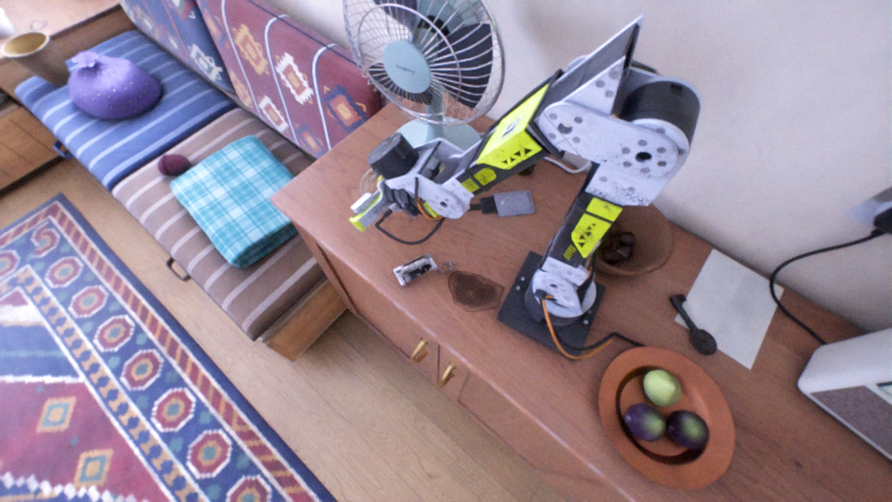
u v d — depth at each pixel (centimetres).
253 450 125.4
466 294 65.6
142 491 119.8
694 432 50.8
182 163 125.6
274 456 124.6
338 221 72.7
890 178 47.3
